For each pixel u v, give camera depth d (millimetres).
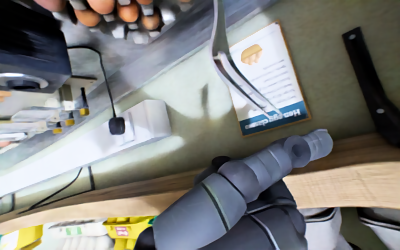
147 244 80
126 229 450
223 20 215
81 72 714
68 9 414
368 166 148
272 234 83
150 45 653
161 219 86
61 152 953
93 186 931
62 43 494
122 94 749
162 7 476
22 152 1419
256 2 449
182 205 87
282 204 100
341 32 380
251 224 85
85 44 576
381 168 144
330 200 161
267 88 457
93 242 562
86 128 961
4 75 442
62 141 1129
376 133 318
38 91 531
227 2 490
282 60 437
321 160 206
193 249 76
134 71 704
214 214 83
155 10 473
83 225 574
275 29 442
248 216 89
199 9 538
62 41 495
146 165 717
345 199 156
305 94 419
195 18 547
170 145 646
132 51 671
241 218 88
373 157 162
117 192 466
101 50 622
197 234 78
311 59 410
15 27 444
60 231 640
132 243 462
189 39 561
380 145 207
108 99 805
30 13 457
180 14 557
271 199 104
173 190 267
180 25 578
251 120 482
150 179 652
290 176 180
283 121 440
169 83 639
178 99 620
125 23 507
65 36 529
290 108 431
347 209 385
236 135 512
